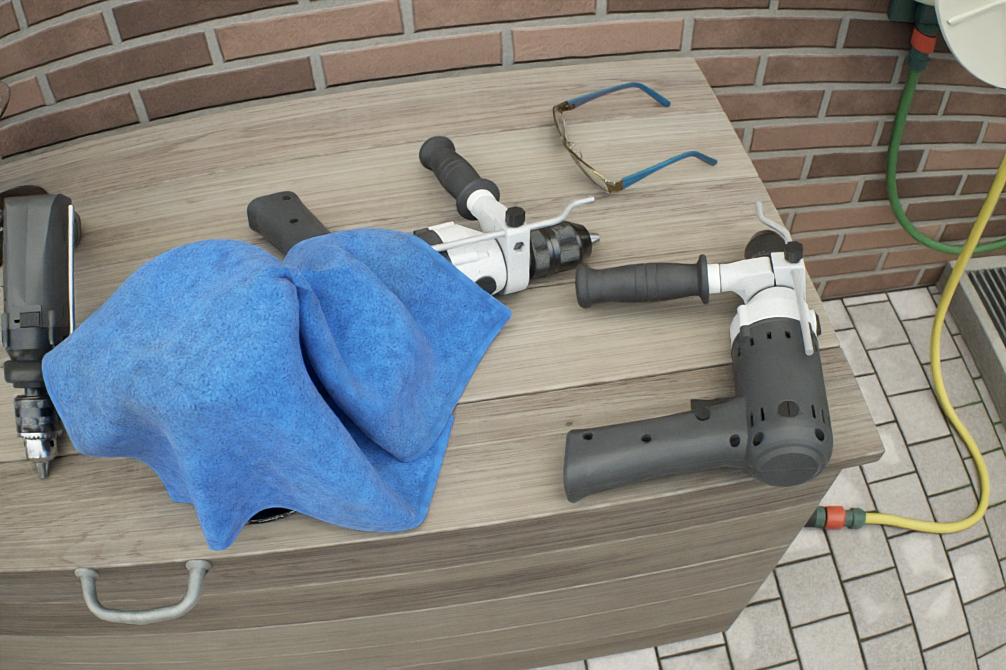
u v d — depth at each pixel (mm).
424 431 647
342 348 622
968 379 1352
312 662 920
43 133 917
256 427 520
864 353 1393
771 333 619
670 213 795
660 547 768
